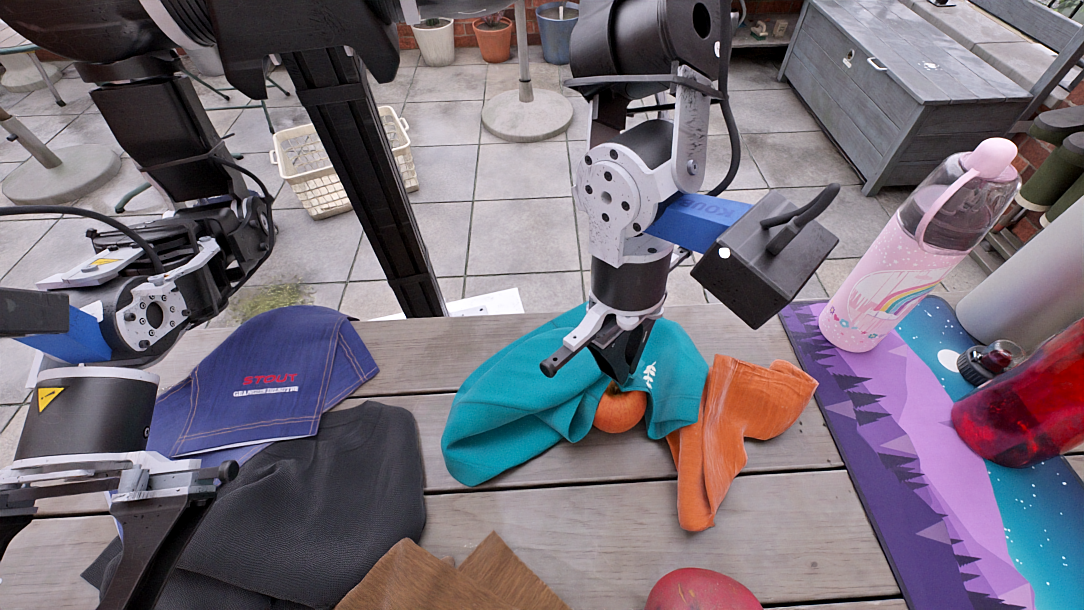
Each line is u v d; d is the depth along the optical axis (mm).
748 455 433
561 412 425
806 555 379
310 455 432
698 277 242
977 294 506
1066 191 1502
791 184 2063
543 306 1630
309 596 341
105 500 411
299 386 477
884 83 1869
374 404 465
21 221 1943
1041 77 1646
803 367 489
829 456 431
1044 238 438
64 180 2024
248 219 460
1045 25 1634
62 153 2140
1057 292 433
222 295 409
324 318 536
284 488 396
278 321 527
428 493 420
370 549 370
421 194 2037
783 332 521
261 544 359
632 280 297
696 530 373
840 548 383
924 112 1689
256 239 467
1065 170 1498
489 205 1985
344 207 1942
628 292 305
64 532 395
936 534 386
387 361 501
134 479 254
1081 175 1443
